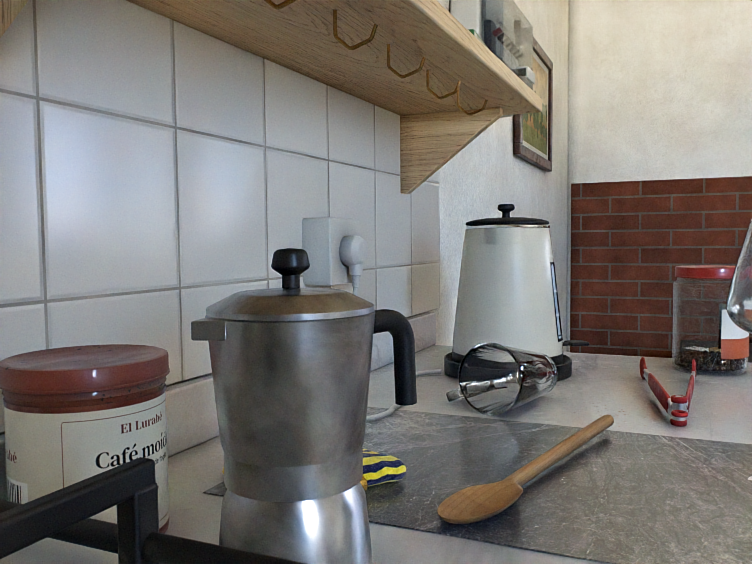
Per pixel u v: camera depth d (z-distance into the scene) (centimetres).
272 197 79.6
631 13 262.1
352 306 35.8
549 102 227.7
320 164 89.8
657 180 261.6
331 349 34.6
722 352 95.6
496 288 92.8
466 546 43.6
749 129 248.3
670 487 53.2
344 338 35.0
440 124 111.3
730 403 80.3
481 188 160.9
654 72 260.0
